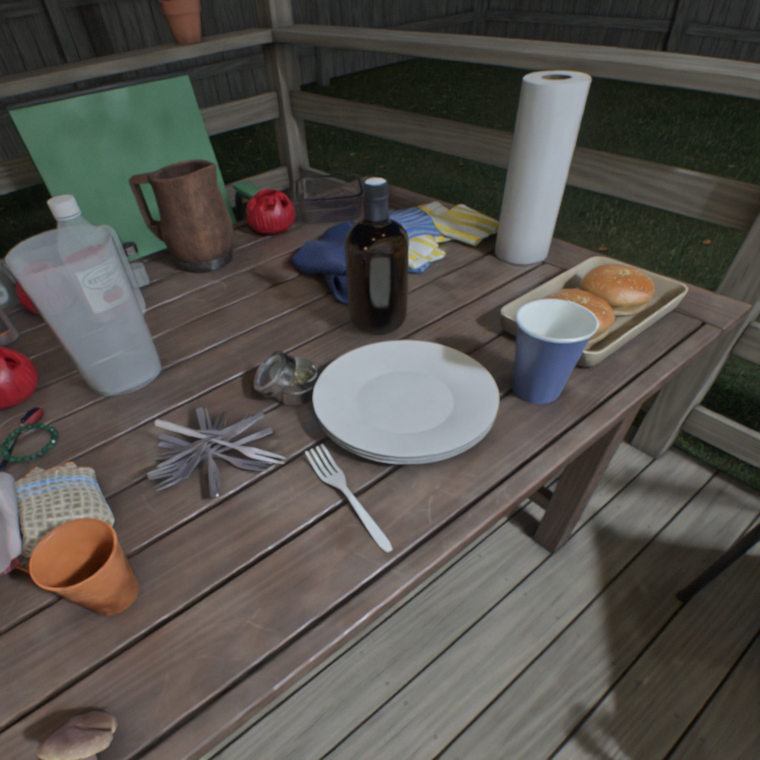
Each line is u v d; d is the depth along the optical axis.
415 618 1.198
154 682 0.429
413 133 1.546
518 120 0.740
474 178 3.142
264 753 1.022
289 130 1.965
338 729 1.043
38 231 3.074
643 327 0.697
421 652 1.141
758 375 1.699
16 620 0.480
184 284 0.919
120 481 0.594
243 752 1.026
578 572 1.246
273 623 0.459
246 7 4.538
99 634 0.463
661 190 1.110
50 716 0.416
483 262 0.895
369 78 5.413
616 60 0.996
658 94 4.251
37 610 0.489
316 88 5.288
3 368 0.663
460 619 1.188
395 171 3.328
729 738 0.974
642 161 1.116
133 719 0.410
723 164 3.045
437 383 0.652
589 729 1.006
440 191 3.029
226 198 1.576
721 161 3.039
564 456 0.570
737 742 0.968
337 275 0.846
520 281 0.841
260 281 0.904
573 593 1.209
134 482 0.594
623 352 0.691
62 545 0.453
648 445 1.467
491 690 1.073
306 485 0.569
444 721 1.038
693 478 1.417
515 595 1.218
